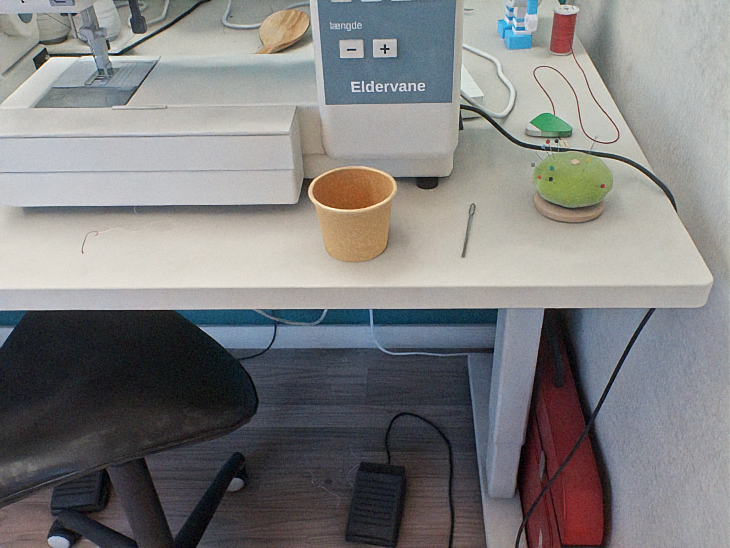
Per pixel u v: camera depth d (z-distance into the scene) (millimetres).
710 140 670
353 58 603
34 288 588
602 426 1043
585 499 985
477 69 929
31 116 645
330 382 1630
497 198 675
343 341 1703
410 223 646
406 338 1691
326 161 686
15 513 1384
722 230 645
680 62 742
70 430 743
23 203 661
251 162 627
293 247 622
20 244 639
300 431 1519
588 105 831
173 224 657
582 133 775
